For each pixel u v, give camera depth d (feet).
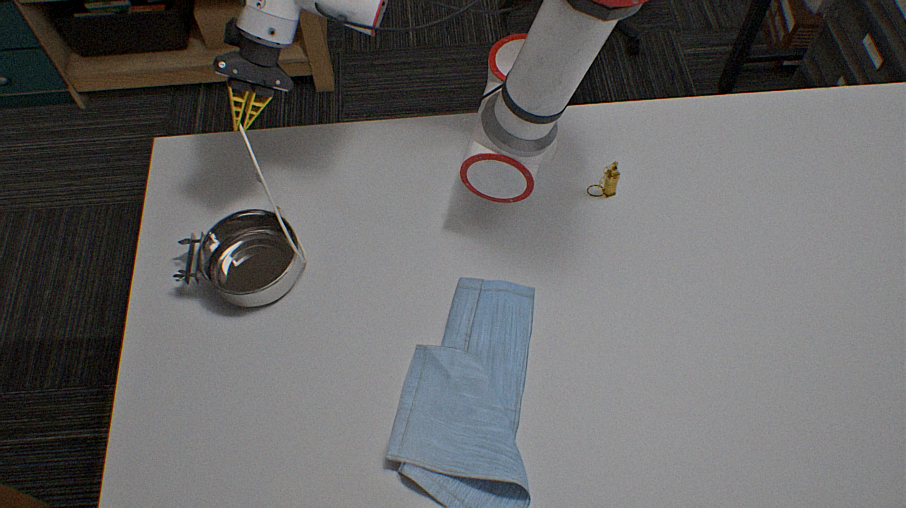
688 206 4.149
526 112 3.234
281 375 3.656
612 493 3.343
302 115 8.074
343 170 4.308
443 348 3.647
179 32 7.655
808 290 3.866
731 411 3.533
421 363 3.650
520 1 8.981
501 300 3.810
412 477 3.310
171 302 3.873
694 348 3.704
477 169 3.607
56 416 6.340
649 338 3.736
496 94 3.509
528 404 3.565
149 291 3.909
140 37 7.640
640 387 3.602
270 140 4.432
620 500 3.326
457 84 8.283
